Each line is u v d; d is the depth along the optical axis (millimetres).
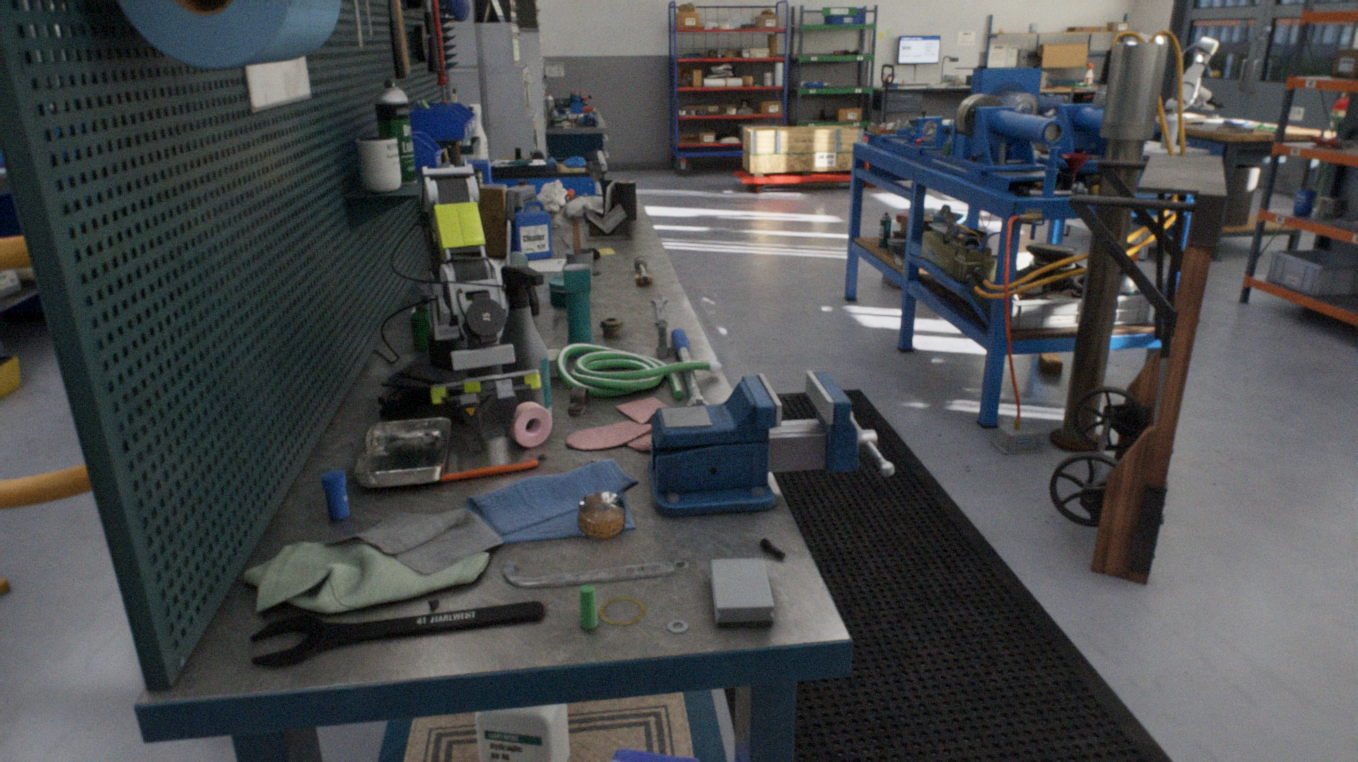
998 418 3825
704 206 8560
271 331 1290
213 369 1078
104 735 2120
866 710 2170
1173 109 6187
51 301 778
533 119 4193
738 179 10122
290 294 1385
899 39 10582
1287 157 8874
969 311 3967
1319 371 4320
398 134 1820
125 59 903
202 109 1089
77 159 845
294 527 1231
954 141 4036
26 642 2449
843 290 5740
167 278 1018
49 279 772
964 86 10588
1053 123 3369
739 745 1265
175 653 941
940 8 10636
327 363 1571
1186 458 3455
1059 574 2724
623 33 10270
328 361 1574
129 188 942
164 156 978
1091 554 2827
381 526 1217
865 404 3965
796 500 3151
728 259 6549
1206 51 6108
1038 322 3679
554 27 10152
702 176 10354
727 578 1062
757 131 9393
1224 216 6292
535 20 5559
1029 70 4511
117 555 868
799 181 9170
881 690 2235
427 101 2861
